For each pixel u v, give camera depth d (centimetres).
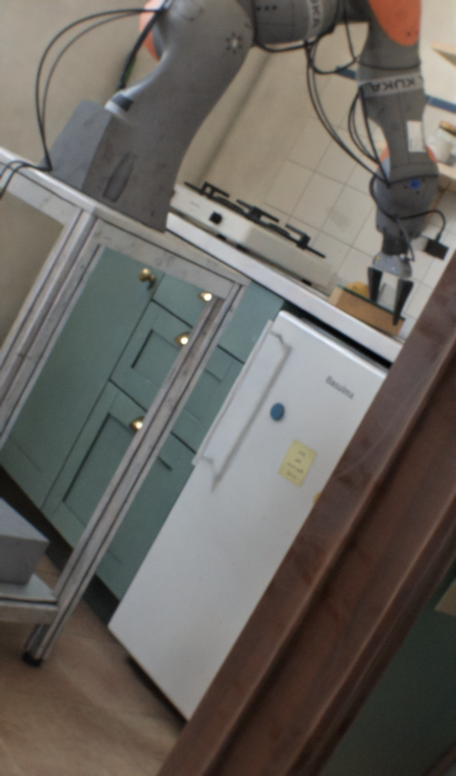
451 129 300.4
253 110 387.9
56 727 217.4
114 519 235.1
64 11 347.8
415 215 242.8
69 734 217.4
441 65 330.7
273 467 245.0
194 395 273.1
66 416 307.6
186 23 209.3
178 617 251.8
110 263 314.3
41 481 305.6
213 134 392.0
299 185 359.1
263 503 244.0
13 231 368.5
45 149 208.7
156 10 212.3
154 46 217.1
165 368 283.8
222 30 208.8
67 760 207.1
